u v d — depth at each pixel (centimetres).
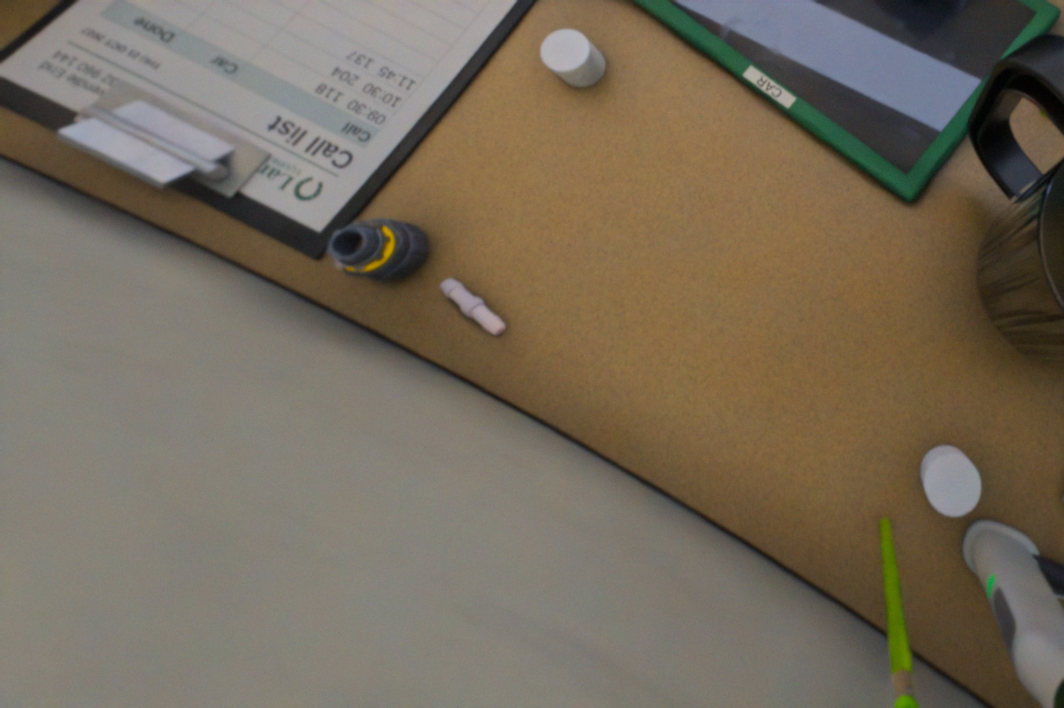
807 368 39.7
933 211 42.3
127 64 45.0
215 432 25.4
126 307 31.8
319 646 18.7
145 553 19.4
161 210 42.9
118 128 42.6
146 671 16.5
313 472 25.5
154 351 29.1
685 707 23.0
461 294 40.4
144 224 42.9
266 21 45.8
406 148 43.5
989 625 36.2
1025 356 39.8
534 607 23.8
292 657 18.1
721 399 39.3
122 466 22.1
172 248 40.9
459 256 41.9
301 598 19.9
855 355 39.9
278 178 42.9
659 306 40.8
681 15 44.9
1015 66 26.6
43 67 44.9
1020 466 38.2
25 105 44.4
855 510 37.7
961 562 37.0
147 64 45.0
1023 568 31.4
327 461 26.5
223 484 23.0
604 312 40.8
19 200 38.9
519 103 44.6
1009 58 27.0
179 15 45.9
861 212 42.3
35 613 16.9
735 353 40.0
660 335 40.4
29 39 45.5
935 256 41.5
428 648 20.1
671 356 40.0
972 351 39.9
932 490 35.5
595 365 40.0
